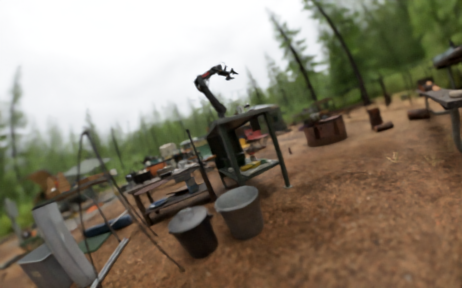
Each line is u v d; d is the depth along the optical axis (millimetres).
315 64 7796
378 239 273
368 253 256
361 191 574
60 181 694
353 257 282
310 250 418
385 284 124
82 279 300
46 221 273
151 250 711
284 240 539
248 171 1037
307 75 9545
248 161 1538
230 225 655
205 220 623
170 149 9377
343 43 5024
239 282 385
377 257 218
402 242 188
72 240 389
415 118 861
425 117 696
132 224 1241
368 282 168
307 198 800
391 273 138
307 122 4920
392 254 185
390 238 238
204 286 394
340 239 388
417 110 799
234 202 861
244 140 4322
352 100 7606
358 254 279
